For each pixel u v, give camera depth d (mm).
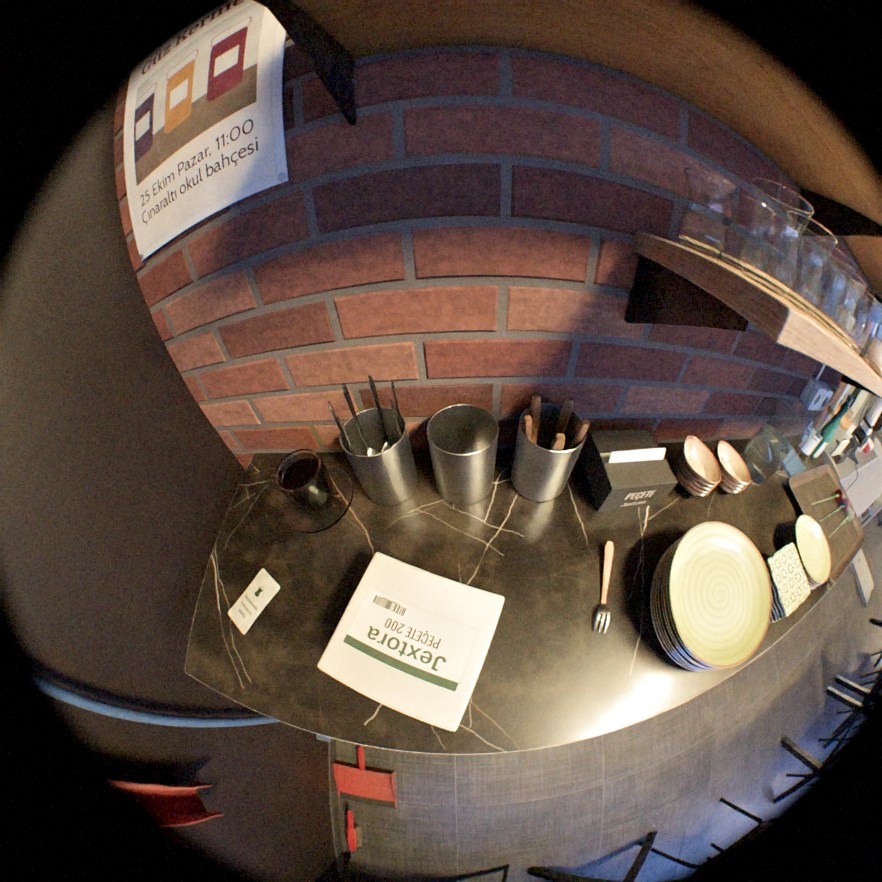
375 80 120
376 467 382
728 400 441
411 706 193
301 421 477
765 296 106
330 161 191
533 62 105
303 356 380
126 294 199
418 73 120
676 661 231
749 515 386
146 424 292
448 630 251
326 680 261
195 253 226
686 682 219
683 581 285
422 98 147
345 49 70
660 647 269
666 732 551
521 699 252
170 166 109
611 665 267
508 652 299
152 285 233
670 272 223
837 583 601
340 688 256
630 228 246
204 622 279
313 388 426
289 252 266
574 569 373
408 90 136
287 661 270
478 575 377
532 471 408
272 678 247
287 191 208
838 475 373
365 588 282
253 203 206
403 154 198
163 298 257
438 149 195
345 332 357
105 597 137
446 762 611
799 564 230
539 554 395
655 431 510
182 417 385
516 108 156
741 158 117
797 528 291
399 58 100
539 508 449
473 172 216
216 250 234
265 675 247
